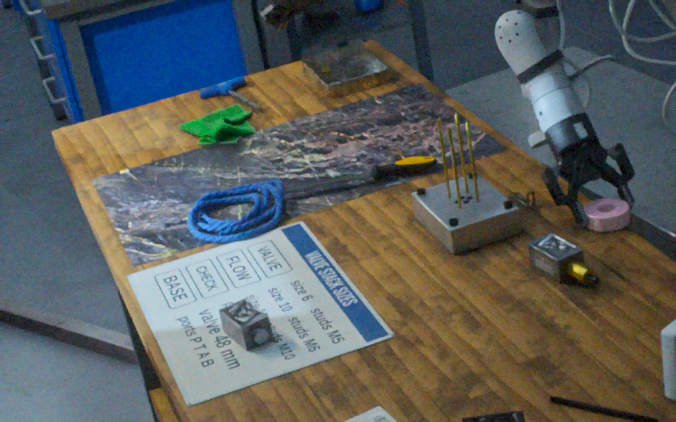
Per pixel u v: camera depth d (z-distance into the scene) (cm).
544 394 171.6
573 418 166.1
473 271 202.6
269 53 395.6
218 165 254.7
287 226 226.4
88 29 382.8
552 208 216.4
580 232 207.7
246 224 227.7
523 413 162.2
